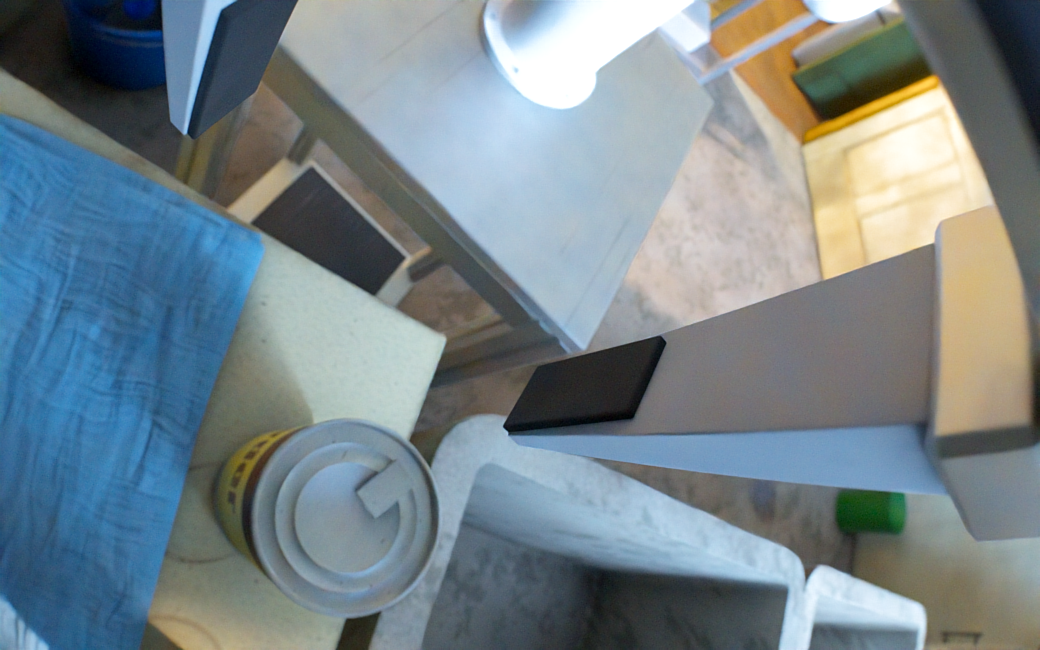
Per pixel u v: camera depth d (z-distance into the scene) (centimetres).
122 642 23.2
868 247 254.3
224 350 30.8
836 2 32.6
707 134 236.3
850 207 264.1
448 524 39.8
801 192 280.8
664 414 8.0
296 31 36.9
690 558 60.6
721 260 220.1
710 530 56.0
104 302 27.3
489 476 47.6
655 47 63.2
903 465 5.5
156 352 28.4
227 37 6.3
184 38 6.3
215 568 28.3
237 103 8.9
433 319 140.9
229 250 32.1
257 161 122.0
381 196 44.0
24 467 22.9
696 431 7.3
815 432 5.9
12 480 22.3
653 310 189.4
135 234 28.6
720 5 237.6
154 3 100.7
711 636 67.0
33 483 23.0
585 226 49.4
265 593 29.6
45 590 21.8
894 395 5.3
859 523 227.5
